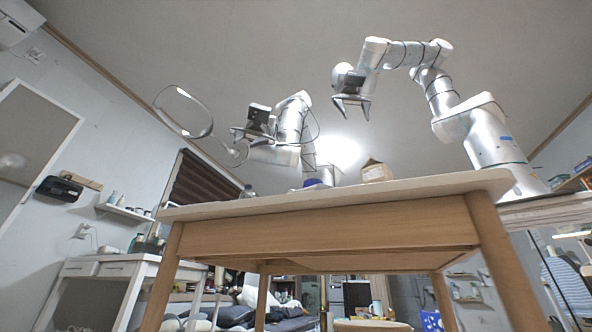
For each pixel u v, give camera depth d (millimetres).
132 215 1969
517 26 1619
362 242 406
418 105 2293
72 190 1609
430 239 373
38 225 1479
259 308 875
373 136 2744
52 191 1505
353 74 744
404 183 389
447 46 968
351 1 1504
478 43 1731
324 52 1819
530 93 2134
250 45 1781
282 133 924
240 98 2260
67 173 1652
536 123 2489
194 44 1783
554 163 2696
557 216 550
